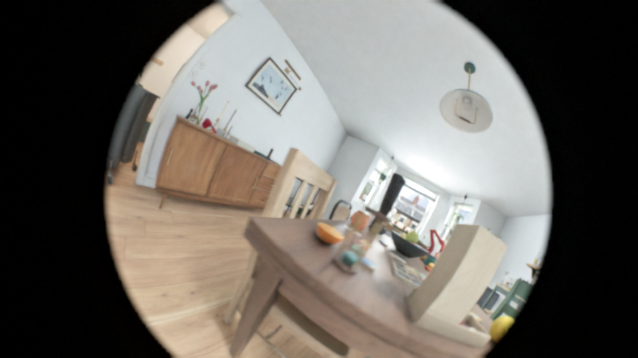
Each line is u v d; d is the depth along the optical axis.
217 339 0.350
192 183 0.970
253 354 0.382
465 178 2.080
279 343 0.516
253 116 1.543
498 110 0.655
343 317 0.164
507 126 0.682
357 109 2.331
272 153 2.110
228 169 1.226
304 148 2.653
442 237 2.985
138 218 0.493
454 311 0.139
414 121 1.776
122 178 0.504
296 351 0.507
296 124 2.194
